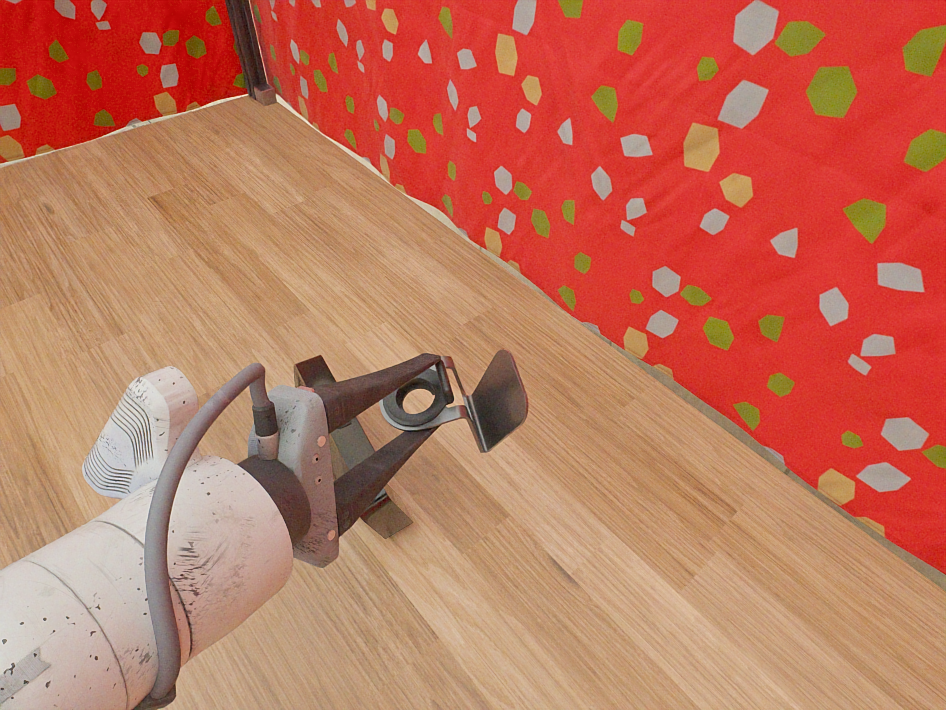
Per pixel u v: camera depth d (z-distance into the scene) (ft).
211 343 2.330
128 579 0.717
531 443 2.067
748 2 1.452
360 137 3.182
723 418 3.757
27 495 1.879
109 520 0.781
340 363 2.282
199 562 0.778
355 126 3.165
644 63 1.716
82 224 2.803
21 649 0.624
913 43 1.260
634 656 1.620
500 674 1.579
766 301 1.816
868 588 1.765
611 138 1.919
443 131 2.632
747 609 1.713
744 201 1.715
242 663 1.578
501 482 1.961
